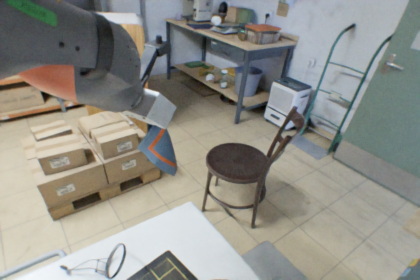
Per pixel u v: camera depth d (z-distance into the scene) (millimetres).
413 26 1633
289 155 2465
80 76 355
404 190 2031
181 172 2174
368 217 1881
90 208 1802
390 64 1758
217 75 3541
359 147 2209
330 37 2377
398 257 1617
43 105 2751
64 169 1589
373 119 2037
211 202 1919
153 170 1994
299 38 2638
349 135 2244
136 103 527
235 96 3003
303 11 2504
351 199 2026
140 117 556
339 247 1658
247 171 1562
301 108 2702
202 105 3223
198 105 3216
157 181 2068
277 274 1374
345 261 1577
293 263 1550
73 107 2988
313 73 2644
